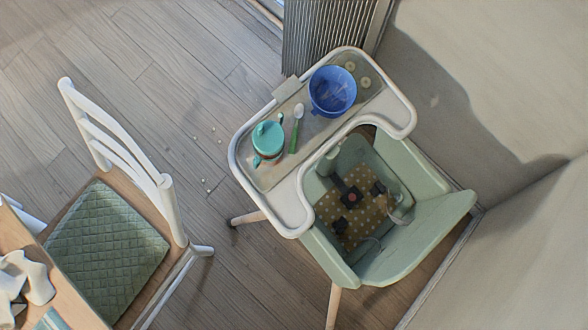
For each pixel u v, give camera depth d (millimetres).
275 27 2167
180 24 2193
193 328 1866
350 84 1278
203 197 1997
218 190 2004
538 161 1419
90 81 2121
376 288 1911
